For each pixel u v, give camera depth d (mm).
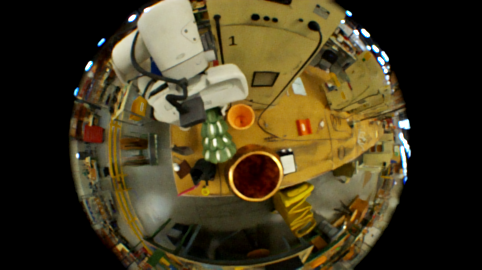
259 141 674
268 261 475
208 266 443
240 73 136
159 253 364
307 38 112
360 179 1357
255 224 1332
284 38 136
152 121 1459
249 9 62
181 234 1032
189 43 67
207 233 1305
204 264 448
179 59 76
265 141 674
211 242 1282
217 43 157
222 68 141
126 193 1312
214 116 240
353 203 1293
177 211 1336
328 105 704
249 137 676
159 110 149
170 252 470
